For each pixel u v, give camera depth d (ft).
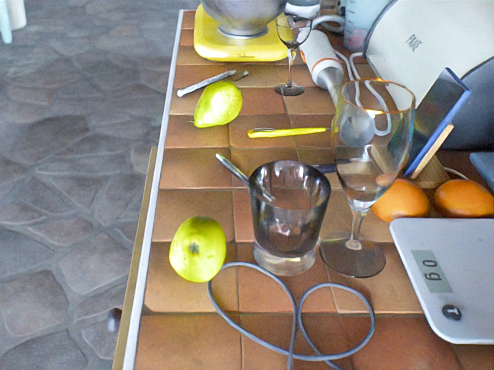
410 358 1.679
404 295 1.892
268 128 2.801
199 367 1.655
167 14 13.393
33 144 8.217
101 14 13.435
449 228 2.103
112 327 2.234
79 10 13.722
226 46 3.578
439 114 2.312
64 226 6.588
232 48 3.563
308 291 1.888
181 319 1.810
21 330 5.285
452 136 2.642
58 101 9.427
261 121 2.949
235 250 2.098
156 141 8.267
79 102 9.389
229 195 2.389
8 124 8.750
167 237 2.156
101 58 11.062
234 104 2.815
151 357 1.687
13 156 7.947
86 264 6.034
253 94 3.230
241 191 2.411
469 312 1.757
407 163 2.410
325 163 2.596
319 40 3.483
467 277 1.886
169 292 1.912
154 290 1.920
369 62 3.187
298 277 1.968
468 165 2.571
